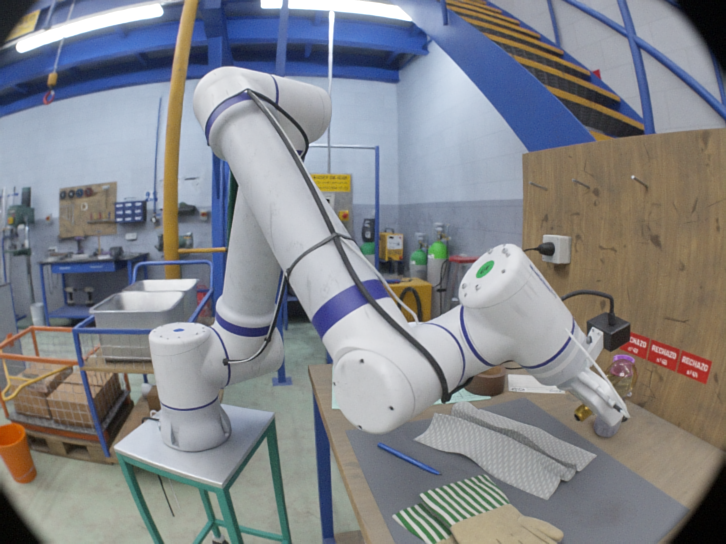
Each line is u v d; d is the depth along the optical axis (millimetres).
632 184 673
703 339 480
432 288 3529
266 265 814
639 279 671
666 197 576
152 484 1478
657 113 1247
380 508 459
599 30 1464
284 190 480
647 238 643
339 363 403
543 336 409
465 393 825
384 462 576
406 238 4839
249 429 905
